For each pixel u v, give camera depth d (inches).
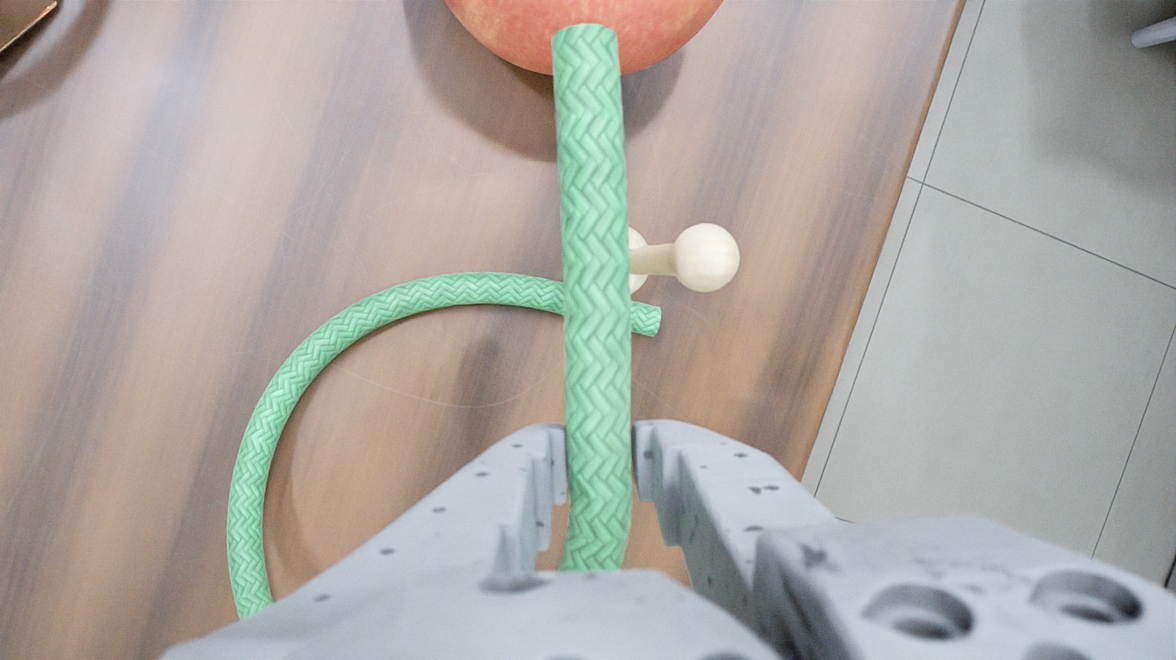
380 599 2.06
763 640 2.39
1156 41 55.37
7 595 9.16
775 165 10.20
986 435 58.42
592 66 4.28
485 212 9.65
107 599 9.36
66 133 8.78
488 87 9.50
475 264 9.69
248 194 9.17
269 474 9.53
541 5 7.16
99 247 8.96
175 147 8.99
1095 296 58.82
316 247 9.36
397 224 9.49
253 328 9.33
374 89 9.29
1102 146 57.66
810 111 10.21
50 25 8.63
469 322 9.75
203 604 9.55
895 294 56.02
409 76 9.34
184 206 9.07
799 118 10.19
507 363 9.88
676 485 4.18
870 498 57.32
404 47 9.30
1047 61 56.22
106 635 9.39
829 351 10.59
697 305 10.22
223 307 9.25
